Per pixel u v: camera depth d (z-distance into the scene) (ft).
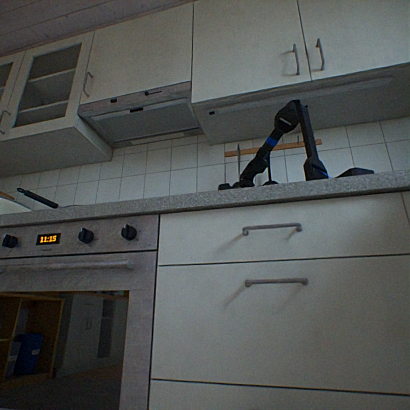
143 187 5.178
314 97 3.906
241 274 2.252
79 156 5.462
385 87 3.777
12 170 5.991
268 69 3.945
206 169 4.954
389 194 2.162
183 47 4.570
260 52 4.094
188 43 4.572
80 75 5.037
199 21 4.692
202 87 4.152
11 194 6.048
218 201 2.457
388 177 2.145
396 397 1.733
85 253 2.721
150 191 5.106
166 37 4.772
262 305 2.129
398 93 3.874
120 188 5.311
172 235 2.533
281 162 4.621
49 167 5.863
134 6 5.810
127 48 4.949
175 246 2.489
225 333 2.129
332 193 2.220
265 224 2.343
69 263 2.487
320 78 3.665
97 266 2.406
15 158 5.540
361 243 2.094
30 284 2.758
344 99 3.994
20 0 5.719
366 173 2.535
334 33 3.860
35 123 4.905
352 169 2.533
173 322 2.261
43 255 2.841
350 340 1.900
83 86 4.904
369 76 3.610
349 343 1.896
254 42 4.195
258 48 4.132
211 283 2.291
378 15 3.769
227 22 4.503
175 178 5.060
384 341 1.848
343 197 2.248
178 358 2.155
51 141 5.003
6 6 5.832
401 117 4.360
